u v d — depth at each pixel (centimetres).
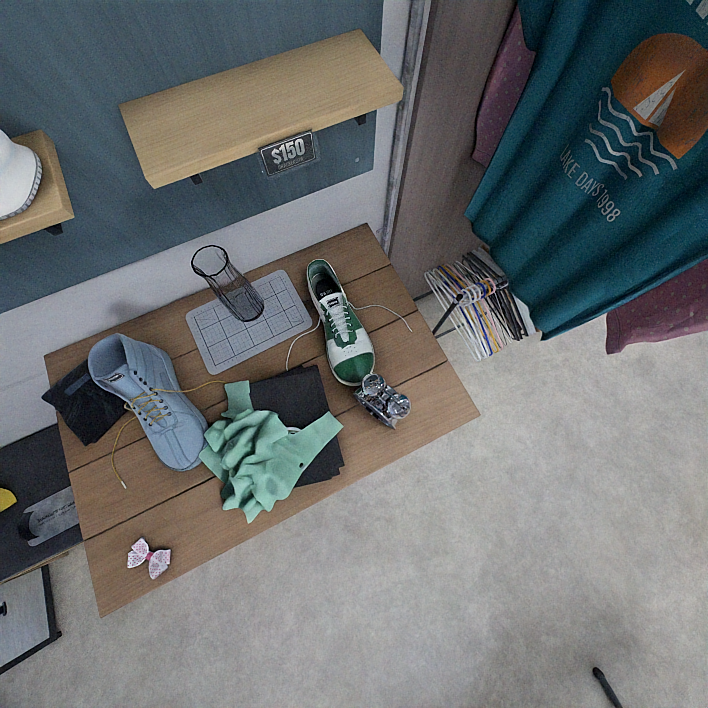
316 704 115.8
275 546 130.4
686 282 44.8
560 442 143.5
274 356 71.3
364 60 38.9
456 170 77.5
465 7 44.7
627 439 144.1
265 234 69.6
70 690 116.3
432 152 68.0
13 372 72.1
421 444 66.1
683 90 34.0
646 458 141.8
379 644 121.2
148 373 59.1
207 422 66.9
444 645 121.3
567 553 130.7
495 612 124.5
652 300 50.0
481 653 120.7
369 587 126.5
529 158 55.3
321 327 73.4
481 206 72.8
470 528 133.0
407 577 127.7
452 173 77.8
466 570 128.6
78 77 33.1
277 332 72.6
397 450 65.7
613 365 154.2
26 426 96.4
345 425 67.0
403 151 66.4
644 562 130.0
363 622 123.2
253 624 122.6
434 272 126.2
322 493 63.2
